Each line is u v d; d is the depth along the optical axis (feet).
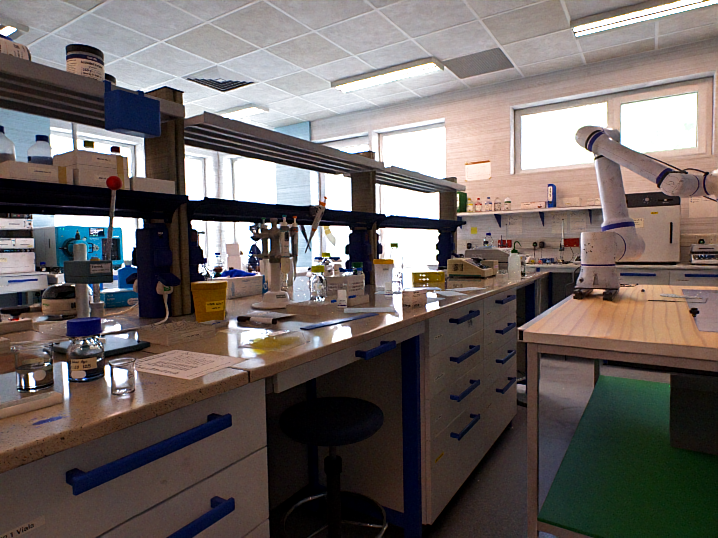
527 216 16.381
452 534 5.743
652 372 12.525
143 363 2.903
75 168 3.760
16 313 4.601
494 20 11.987
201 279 5.077
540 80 15.903
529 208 15.700
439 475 5.519
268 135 5.533
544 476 7.112
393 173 8.743
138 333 3.647
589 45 13.643
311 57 14.115
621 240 7.641
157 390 2.351
